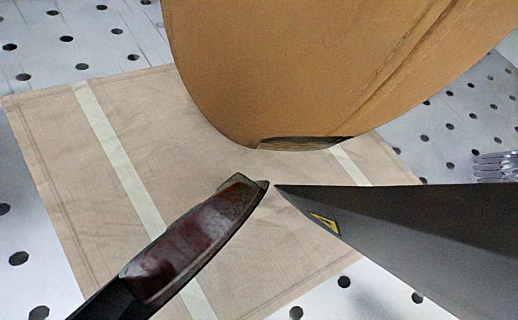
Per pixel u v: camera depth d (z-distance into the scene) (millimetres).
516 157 148
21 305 86
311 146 113
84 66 134
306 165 130
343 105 57
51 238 96
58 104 118
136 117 123
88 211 102
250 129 85
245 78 54
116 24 146
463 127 166
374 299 110
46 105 117
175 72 139
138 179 111
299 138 136
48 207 100
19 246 93
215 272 101
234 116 78
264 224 113
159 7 158
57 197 102
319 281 108
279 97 57
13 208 98
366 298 109
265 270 105
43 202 100
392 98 56
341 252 115
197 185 115
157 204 108
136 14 152
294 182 125
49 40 133
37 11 139
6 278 89
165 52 144
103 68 132
